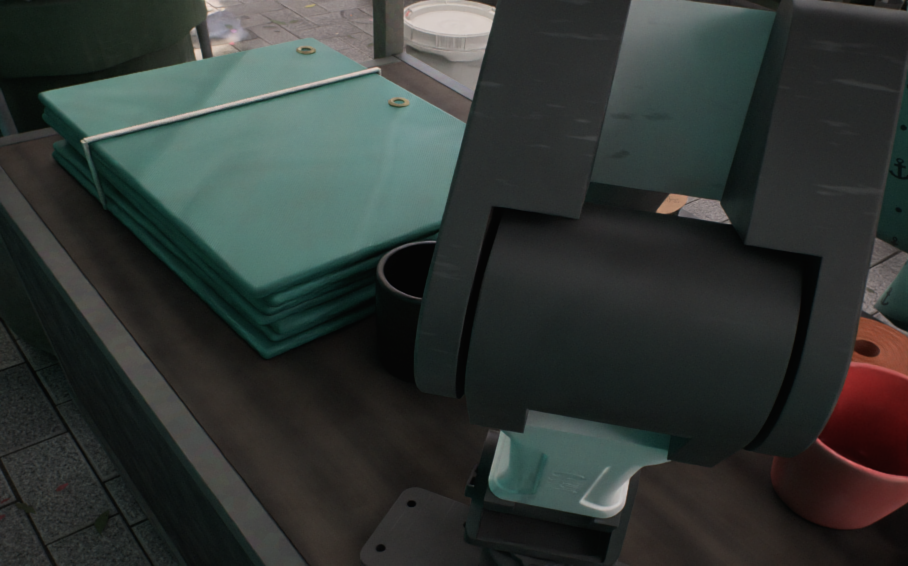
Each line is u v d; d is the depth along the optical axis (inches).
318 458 22.81
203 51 51.72
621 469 10.95
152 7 40.74
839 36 7.10
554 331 7.04
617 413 7.47
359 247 25.43
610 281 7.02
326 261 24.78
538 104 7.25
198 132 30.47
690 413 7.22
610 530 16.63
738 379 6.92
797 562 21.13
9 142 35.04
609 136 8.75
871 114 6.99
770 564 21.03
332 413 24.15
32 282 37.05
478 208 7.16
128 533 49.22
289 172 28.65
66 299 28.29
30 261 33.28
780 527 21.95
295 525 21.07
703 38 8.25
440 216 27.08
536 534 17.94
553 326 7.03
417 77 42.88
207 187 27.57
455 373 7.43
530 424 9.09
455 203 7.19
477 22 94.50
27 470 52.35
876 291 73.11
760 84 8.01
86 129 30.12
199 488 23.67
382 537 20.51
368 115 32.40
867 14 7.19
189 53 47.54
